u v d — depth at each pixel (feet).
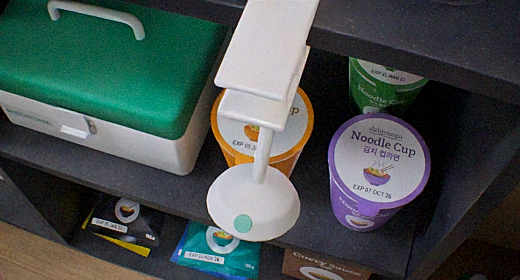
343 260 1.967
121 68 1.810
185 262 3.056
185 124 1.830
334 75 2.301
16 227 3.516
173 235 3.255
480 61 0.936
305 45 1.024
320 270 2.887
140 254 3.199
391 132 1.791
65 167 2.103
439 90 2.277
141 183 2.079
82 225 3.236
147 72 1.804
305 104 1.833
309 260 2.805
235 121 1.802
